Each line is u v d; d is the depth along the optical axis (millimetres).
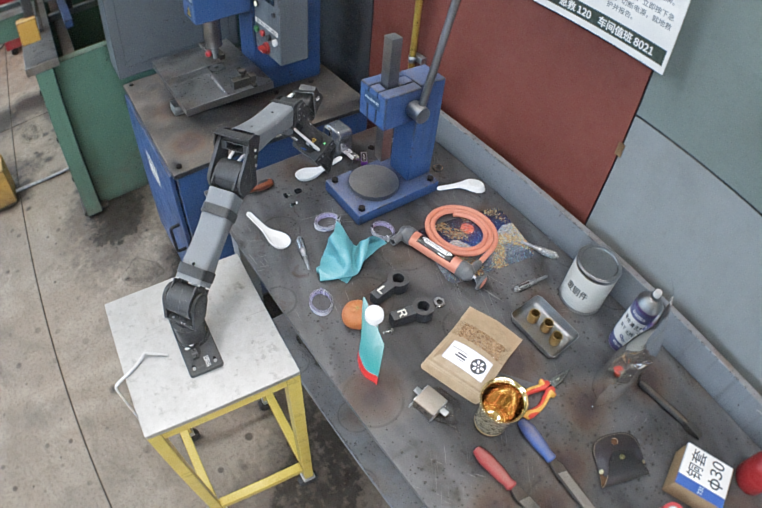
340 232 1157
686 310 1099
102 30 3041
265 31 1484
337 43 1952
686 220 1015
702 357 989
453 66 1467
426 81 1079
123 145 2325
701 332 1077
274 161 1664
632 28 864
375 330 899
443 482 872
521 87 1283
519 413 867
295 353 1771
